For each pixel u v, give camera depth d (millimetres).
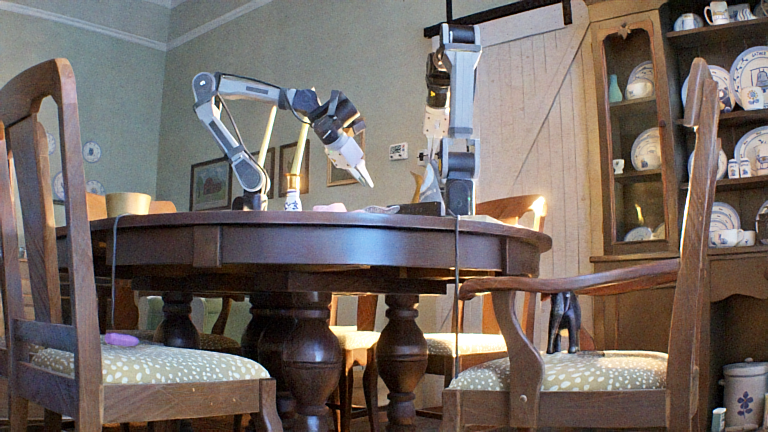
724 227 2565
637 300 2532
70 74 1024
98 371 1042
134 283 1920
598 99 2825
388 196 4101
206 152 5395
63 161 1022
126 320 2536
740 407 2273
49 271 1121
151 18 5905
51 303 1122
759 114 2411
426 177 1914
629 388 1129
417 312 1847
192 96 5627
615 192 2873
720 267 2314
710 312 2335
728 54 2646
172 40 5975
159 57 5966
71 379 1055
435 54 1707
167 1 6020
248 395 1268
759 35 2534
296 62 4775
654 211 2844
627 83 2971
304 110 1681
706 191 1080
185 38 5791
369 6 4358
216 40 5484
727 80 2628
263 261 1251
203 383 1196
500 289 1164
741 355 2511
